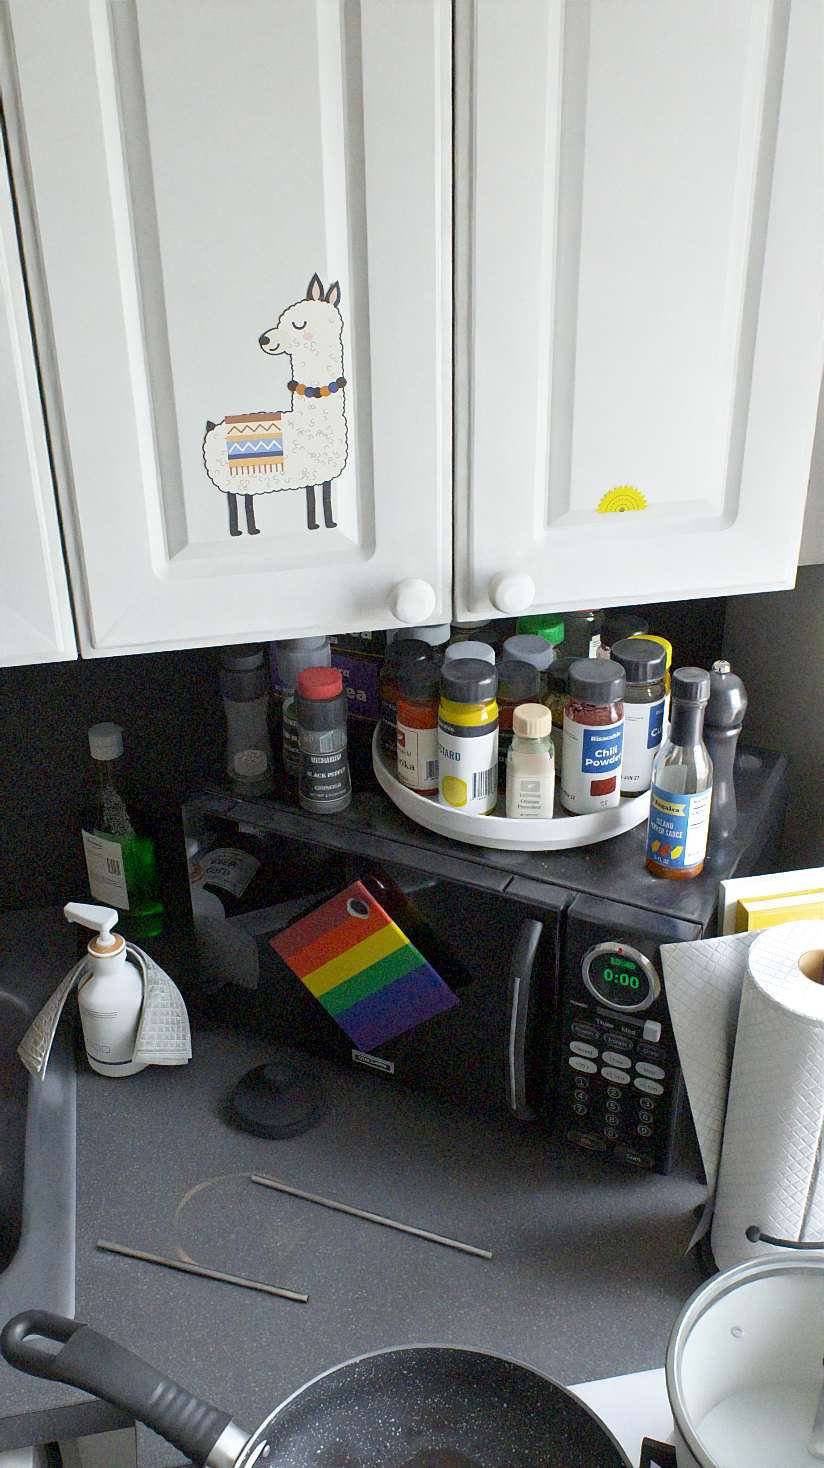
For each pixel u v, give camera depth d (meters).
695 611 1.539
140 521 1.037
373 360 1.015
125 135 0.918
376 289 0.991
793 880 1.101
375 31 0.912
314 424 1.028
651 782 1.103
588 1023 1.132
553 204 0.995
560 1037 1.155
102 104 0.902
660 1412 0.988
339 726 1.180
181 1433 0.881
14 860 1.518
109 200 0.929
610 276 1.020
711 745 1.130
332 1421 0.933
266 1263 1.119
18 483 1.006
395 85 0.930
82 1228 1.152
